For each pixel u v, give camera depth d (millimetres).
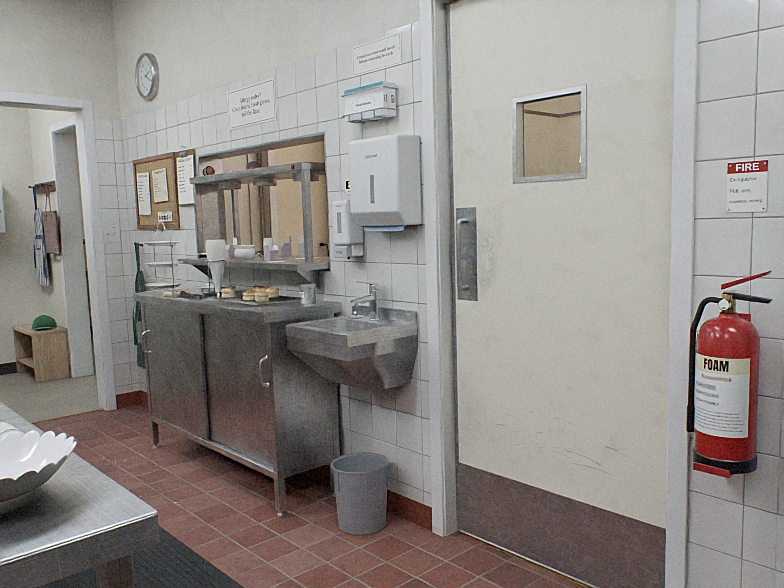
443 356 2634
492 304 2492
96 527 829
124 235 4743
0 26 4150
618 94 2050
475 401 2601
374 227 2729
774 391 1760
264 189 5542
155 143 4309
